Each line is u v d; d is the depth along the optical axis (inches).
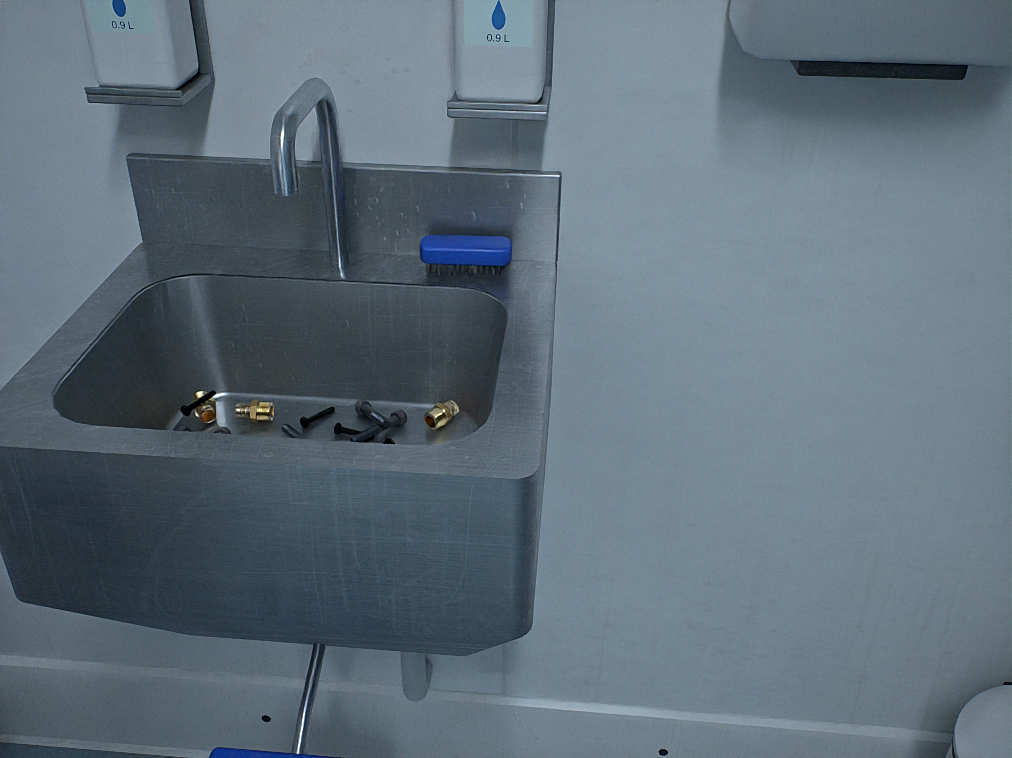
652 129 38.87
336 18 37.74
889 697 54.47
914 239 40.29
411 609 32.55
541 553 51.27
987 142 37.95
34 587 33.66
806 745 56.15
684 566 50.82
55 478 30.93
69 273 44.90
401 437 40.09
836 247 40.78
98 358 35.93
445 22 37.44
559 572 51.86
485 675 56.62
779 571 50.39
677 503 48.68
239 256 41.90
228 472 30.14
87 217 43.29
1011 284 40.94
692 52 37.18
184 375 41.44
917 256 40.66
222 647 57.44
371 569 31.76
